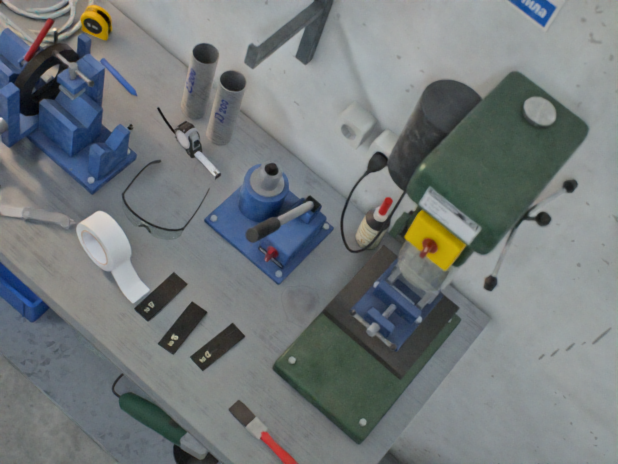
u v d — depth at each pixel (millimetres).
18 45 2192
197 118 2352
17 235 2096
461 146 1568
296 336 2132
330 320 2130
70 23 2392
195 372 2038
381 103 2073
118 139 2144
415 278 1988
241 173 2305
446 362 2186
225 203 2241
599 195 1847
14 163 2179
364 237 2246
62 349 2771
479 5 1752
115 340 2032
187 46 2388
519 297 2176
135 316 2068
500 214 1520
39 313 2774
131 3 2427
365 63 2029
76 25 2392
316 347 2091
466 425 2641
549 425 2400
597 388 2197
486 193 1534
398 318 1966
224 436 1986
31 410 2829
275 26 2137
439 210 1559
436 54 1889
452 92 1769
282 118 2324
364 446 2045
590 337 2108
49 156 2200
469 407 2577
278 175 2185
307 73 2166
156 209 2205
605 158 1783
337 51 2061
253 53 1835
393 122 2086
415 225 1639
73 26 2401
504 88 1653
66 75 2063
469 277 2244
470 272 2231
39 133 2208
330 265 2239
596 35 1636
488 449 2645
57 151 2196
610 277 1960
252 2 2137
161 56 2419
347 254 2264
